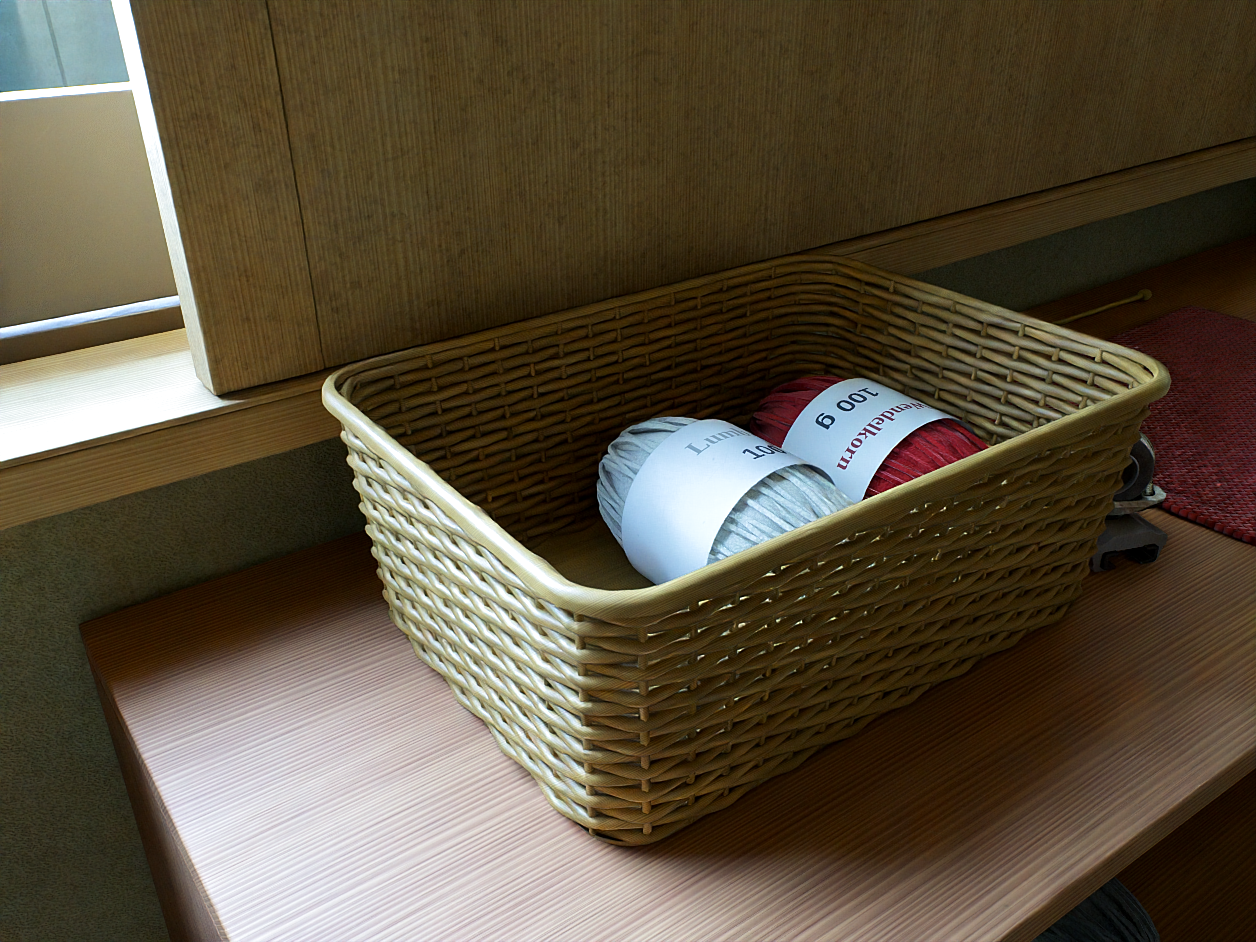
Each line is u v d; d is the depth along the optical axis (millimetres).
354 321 500
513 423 521
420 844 393
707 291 565
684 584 322
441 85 481
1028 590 470
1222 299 876
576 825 400
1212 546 560
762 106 590
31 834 551
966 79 674
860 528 368
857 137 640
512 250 534
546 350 521
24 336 526
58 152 511
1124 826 398
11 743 527
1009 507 421
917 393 569
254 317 471
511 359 512
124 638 502
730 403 602
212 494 536
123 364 524
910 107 656
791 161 617
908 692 446
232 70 429
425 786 418
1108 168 798
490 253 527
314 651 491
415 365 483
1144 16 752
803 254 599
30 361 528
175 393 484
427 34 469
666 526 470
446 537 394
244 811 408
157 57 412
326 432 504
